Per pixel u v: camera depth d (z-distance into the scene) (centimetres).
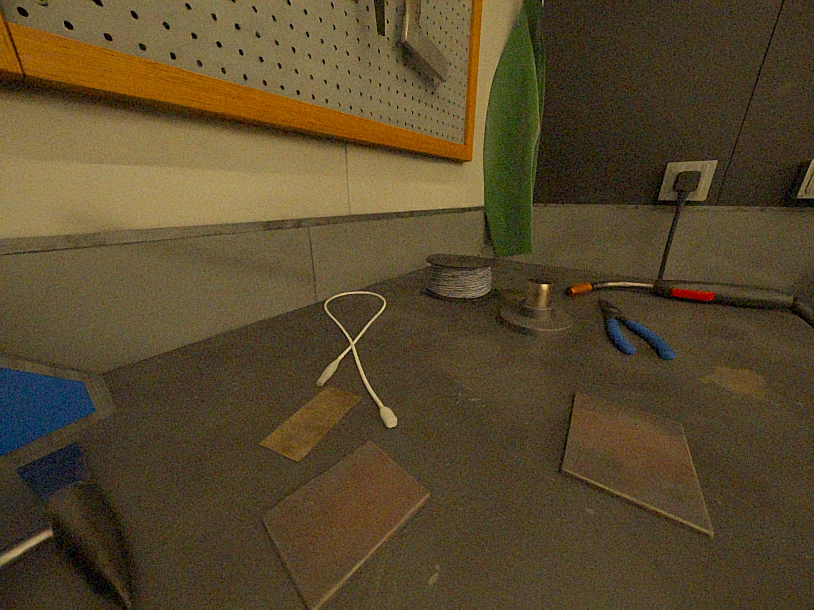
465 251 101.8
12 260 27.5
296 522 16.7
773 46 84.1
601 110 110.2
